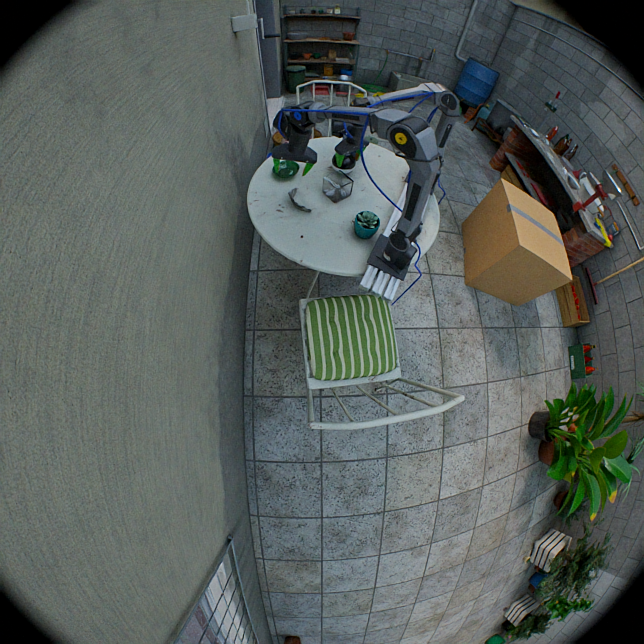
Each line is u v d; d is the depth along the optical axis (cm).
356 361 89.1
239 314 128.8
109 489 26.6
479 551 101.5
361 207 77.5
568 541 60.8
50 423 17.9
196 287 75.3
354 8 94.1
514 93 123.0
